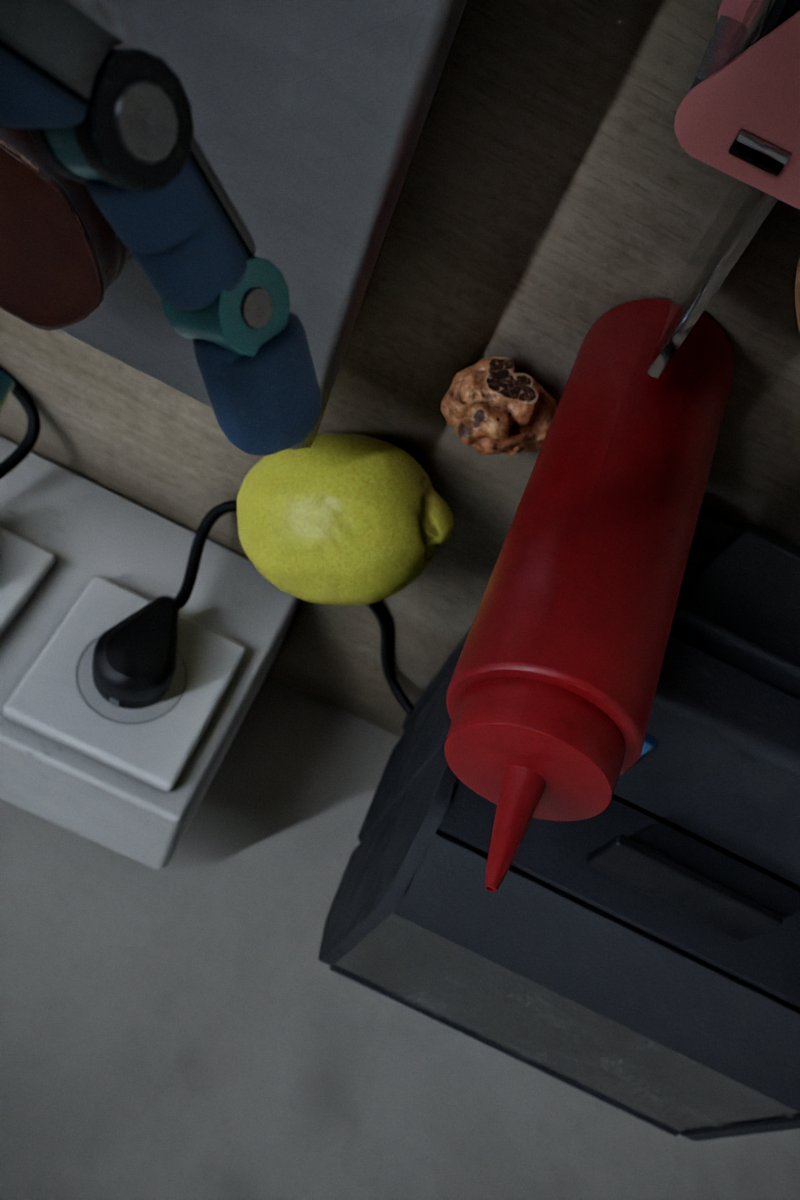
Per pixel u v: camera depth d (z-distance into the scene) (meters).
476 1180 0.540
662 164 0.310
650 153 0.309
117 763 0.457
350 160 0.275
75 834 0.561
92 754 0.457
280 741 0.624
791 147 0.236
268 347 0.148
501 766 0.265
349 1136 0.531
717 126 0.238
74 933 0.537
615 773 0.258
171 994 0.537
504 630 0.265
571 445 0.307
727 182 0.308
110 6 0.265
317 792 0.616
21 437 0.529
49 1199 0.479
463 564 0.487
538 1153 0.556
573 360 0.375
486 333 0.379
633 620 0.268
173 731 0.471
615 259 0.339
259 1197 0.506
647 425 0.305
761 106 0.231
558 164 0.321
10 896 0.536
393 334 0.394
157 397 0.469
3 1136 0.486
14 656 0.474
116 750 0.458
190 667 0.489
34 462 0.528
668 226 0.324
